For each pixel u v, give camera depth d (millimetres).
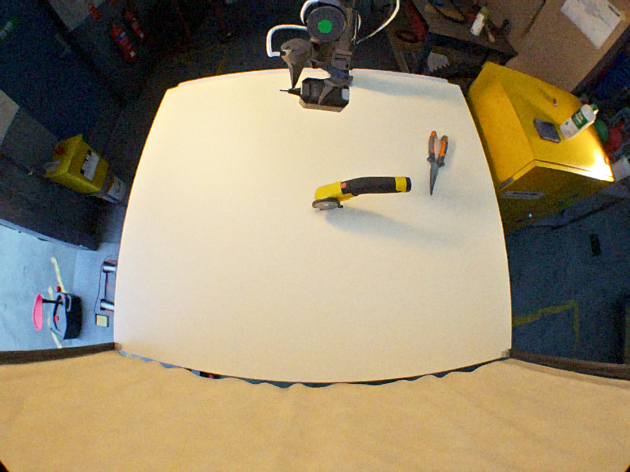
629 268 1351
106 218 1633
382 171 708
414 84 822
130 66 1777
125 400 294
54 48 894
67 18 826
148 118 1928
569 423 149
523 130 575
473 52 1210
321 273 626
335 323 589
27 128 801
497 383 407
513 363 481
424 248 639
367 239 650
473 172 708
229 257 641
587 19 408
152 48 2049
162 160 740
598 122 630
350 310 597
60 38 901
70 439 129
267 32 2258
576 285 1379
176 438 233
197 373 1307
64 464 81
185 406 348
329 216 670
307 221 667
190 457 206
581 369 257
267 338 579
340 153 728
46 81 942
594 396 165
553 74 801
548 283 1409
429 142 716
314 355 565
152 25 1815
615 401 115
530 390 309
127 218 681
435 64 1776
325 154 727
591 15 371
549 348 1250
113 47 1450
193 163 731
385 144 736
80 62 1242
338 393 474
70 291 1440
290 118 771
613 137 627
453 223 658
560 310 1332
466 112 785
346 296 608
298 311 599
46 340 1278
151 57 2080
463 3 1205
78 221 1403
